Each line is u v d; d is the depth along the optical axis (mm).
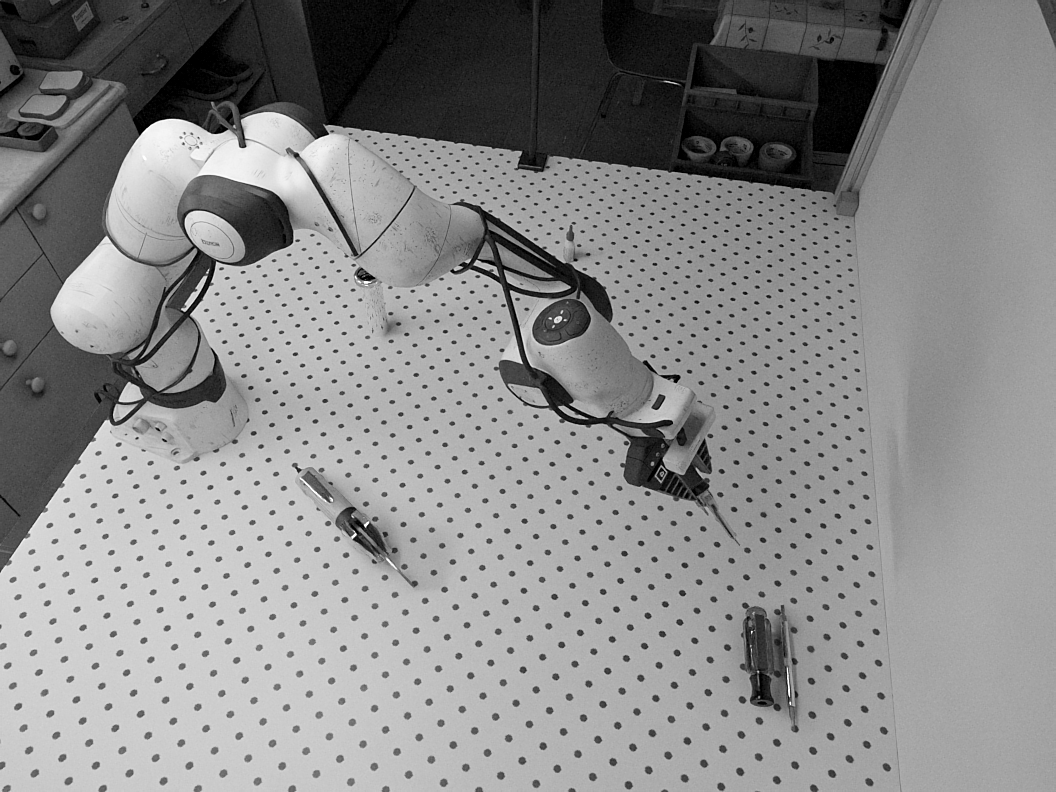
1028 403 863
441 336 1493
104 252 1049
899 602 1117
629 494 1282
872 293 1496
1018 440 871
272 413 1374
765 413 1389
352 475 1297
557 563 1204
